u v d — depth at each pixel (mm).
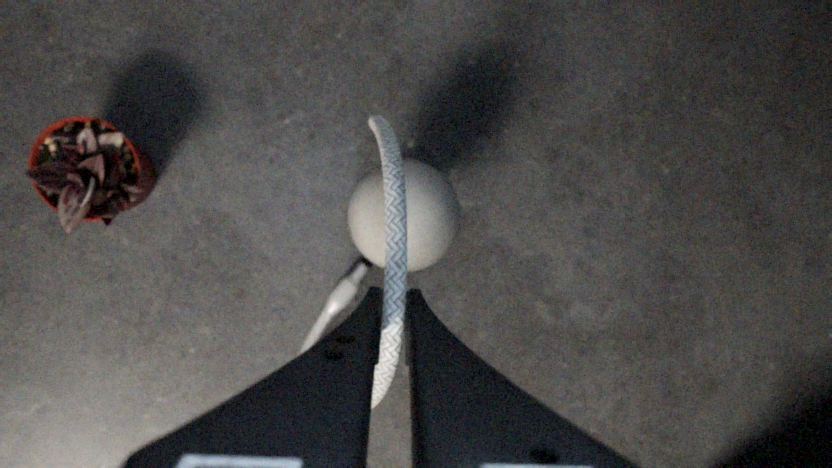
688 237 411
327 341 134
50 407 336
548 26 381
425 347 134
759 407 432
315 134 356
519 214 385
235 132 347
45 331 333
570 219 393
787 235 428
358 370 119
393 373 186
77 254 334
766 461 437
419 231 264
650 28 396
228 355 354
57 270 333
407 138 368
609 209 398
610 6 389
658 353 412
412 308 164
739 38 410
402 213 178
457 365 125
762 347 430
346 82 358
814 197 430
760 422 433
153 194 340
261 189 352
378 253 272
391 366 183
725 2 406
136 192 288
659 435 417
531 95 382
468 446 92
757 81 415
